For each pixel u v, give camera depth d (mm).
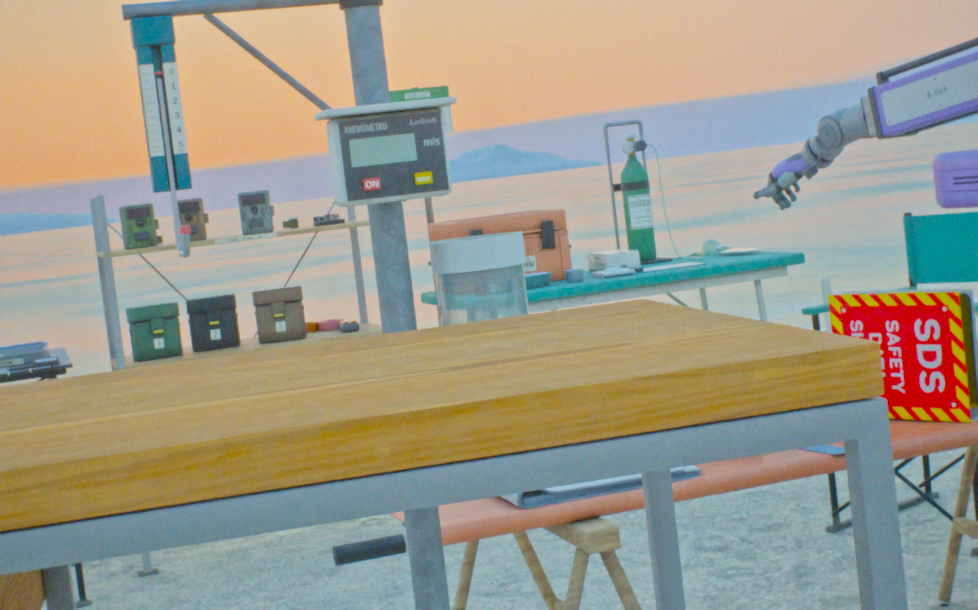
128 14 1690
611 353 1060
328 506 897
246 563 4861
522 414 919
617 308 1382
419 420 906
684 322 1201
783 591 3877
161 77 1717
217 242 4908
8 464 876
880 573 968
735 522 4652
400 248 1777
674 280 5118
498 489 917
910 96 2704
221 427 924
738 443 946
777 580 3981
